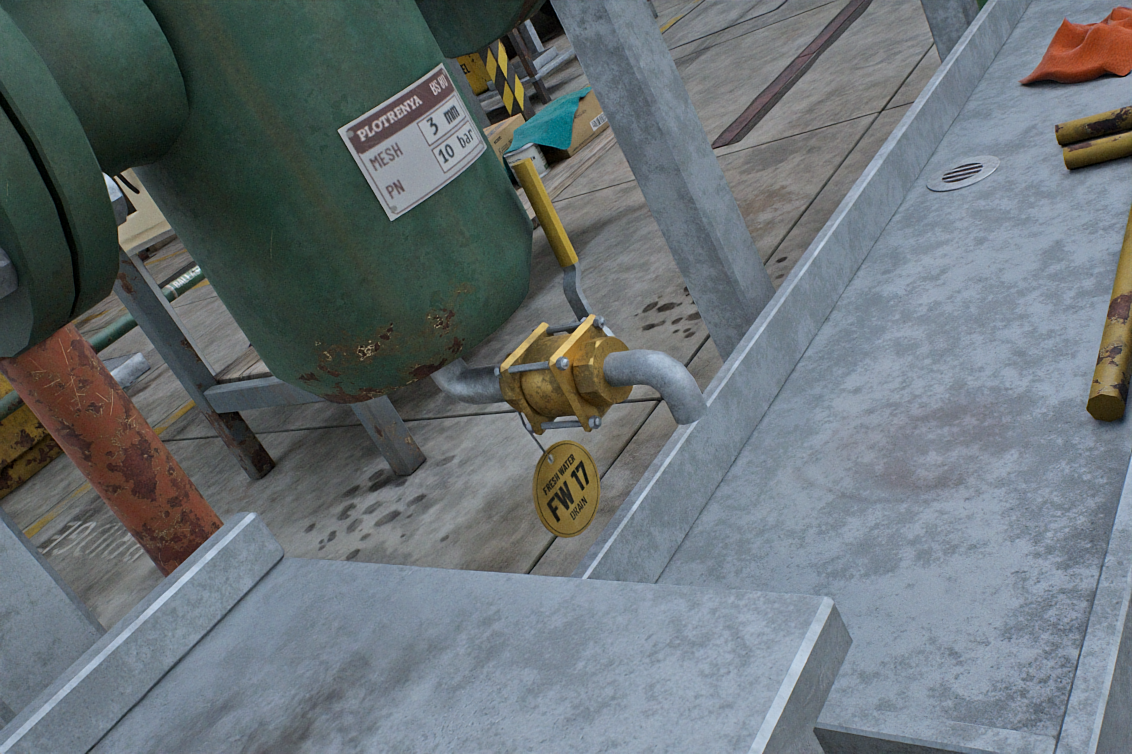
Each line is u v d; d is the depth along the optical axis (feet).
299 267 1.631
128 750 0.924
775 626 0.667
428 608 0.889
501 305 1.795
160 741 0.911
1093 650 1.144
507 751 0.686
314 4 1.530
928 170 2.939
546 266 8.510
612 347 1.756
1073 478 1.603
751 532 1.874
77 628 1.384
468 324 1.745
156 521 3.778
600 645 0.735
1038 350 1.937
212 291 15.567
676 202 2.618
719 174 2.658
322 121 1.557
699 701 0.642
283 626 0.986
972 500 1.669
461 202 1.699
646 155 2.582
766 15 13.499
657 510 1.900
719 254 2.643
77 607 1.387
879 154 2.808
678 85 2.560
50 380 3.546
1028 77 3.133
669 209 2.644
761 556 1.801
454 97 1.737
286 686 0.890
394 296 1.659
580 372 1.730
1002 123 2.979
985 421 1.829
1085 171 2.474
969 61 3.320
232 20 1.485
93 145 1.425
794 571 1.726
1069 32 3.045
